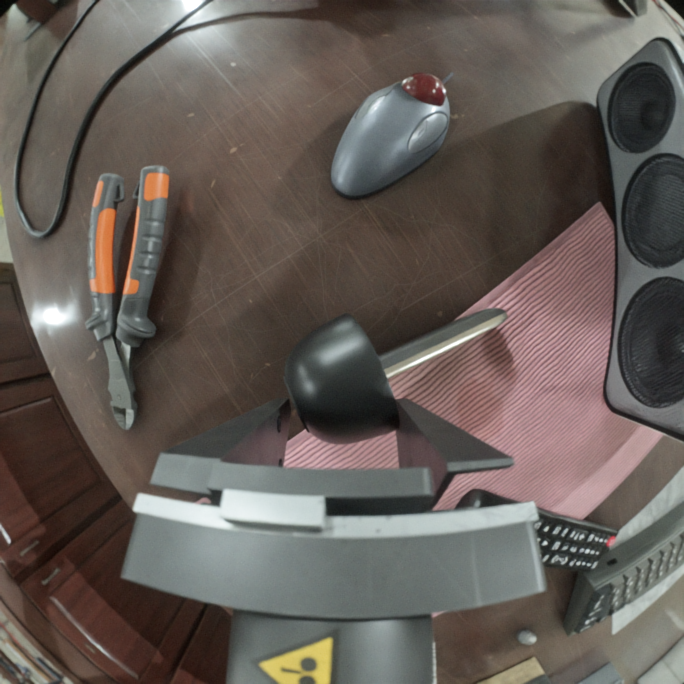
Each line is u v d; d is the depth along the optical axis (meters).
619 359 0.174
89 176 0.192
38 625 0.409
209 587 0.052
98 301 0.181
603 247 0.179
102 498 0.996
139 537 0.058
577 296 0.185
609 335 0.186
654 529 0.194
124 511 1.061
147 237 0.173
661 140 0.104
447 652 0.230
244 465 0.070
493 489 0.203
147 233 0.171
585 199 0.179
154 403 0.209
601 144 0.171
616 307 0.177
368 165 0.166
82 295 0.203
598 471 0.198
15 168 0.186
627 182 0.148
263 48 0.175
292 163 0.187
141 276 0.178
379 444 0.202
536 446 0.198
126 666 0.552
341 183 0.178
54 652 0.384
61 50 0.172
